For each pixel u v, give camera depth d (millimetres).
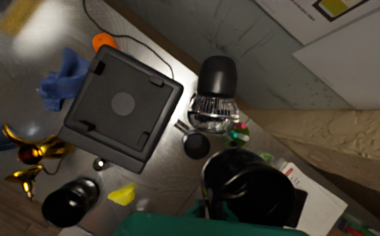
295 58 342
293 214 547
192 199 547
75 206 497
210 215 180
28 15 460
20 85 472
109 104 296
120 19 482
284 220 199
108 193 520
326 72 321
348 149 326
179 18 508
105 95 294
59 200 474
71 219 454
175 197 541
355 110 367
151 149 319
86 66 482
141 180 526
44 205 422
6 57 464
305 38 286
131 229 150
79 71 476
